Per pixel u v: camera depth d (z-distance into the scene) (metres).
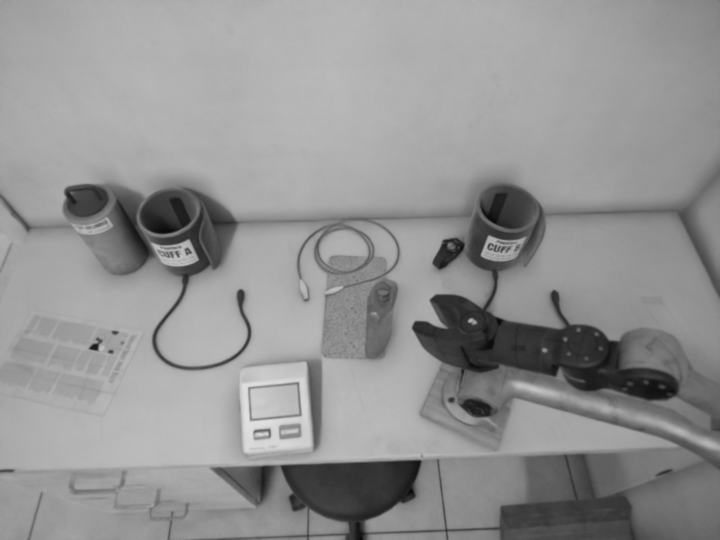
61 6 0.695
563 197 1.080
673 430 0.692
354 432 0.861
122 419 0.872
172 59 0.770
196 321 0.976
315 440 0.853
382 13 0.720
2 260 1.969
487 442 0.840
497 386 0.755
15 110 0.839
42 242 1.079
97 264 1.048
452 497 1.505
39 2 0.689
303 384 0.831
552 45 0.772
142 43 0.746
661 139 0.947
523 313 0.986
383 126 0.896
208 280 1.027
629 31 0.757
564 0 0.713
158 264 1.048
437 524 1.465
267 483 1.526
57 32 0.727
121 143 0.908
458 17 0.729
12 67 0.772
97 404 0.886
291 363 0.855
